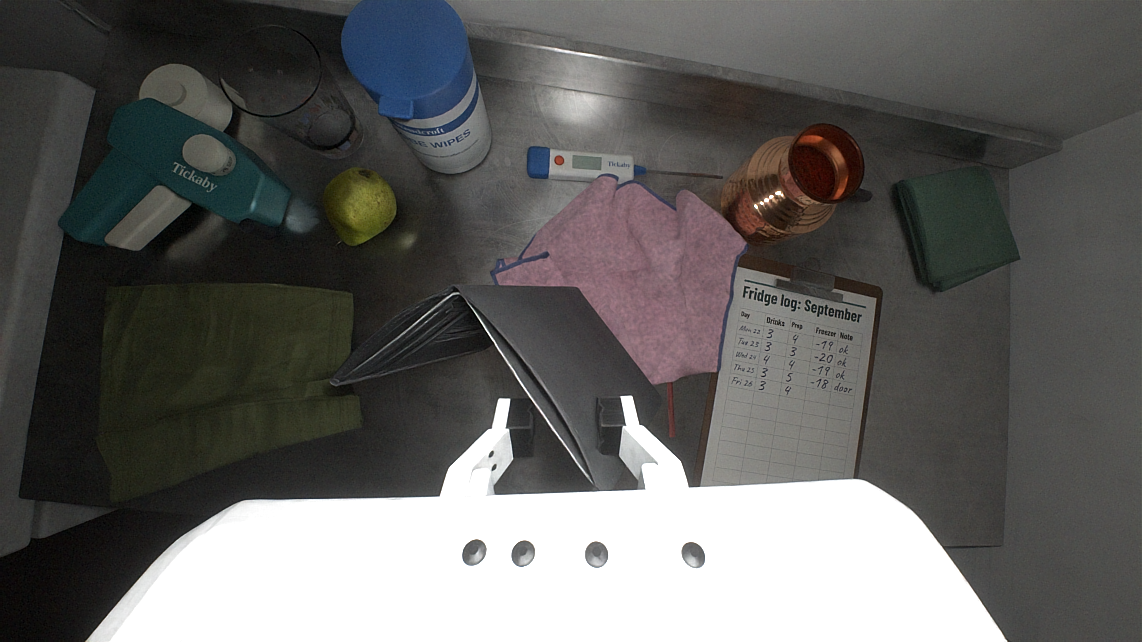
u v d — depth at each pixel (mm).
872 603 75
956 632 71
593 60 393
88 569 1105
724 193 436
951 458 466
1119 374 392
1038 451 458
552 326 181
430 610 74
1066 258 450
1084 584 397
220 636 68
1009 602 465
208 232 392
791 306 452
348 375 180
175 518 1143
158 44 399
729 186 424
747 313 445
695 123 459
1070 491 422
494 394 412
